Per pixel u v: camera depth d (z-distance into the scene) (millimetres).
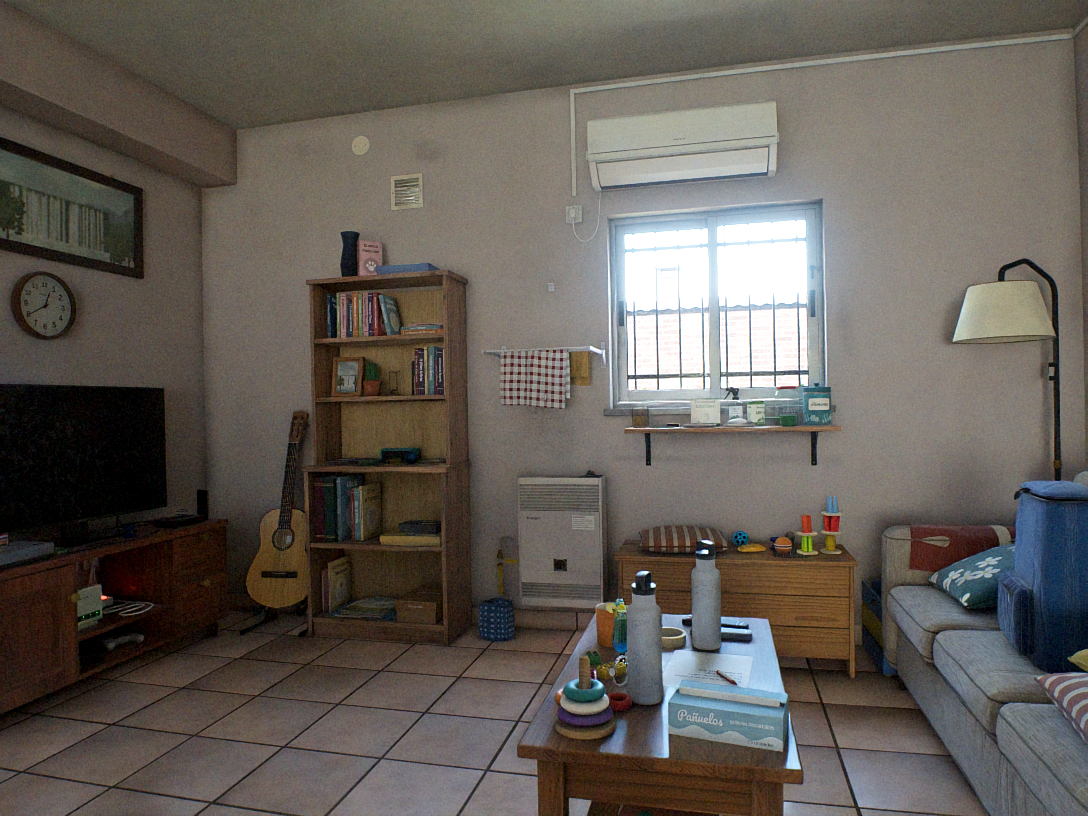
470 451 3496
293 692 2672
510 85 3349
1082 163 2819
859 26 2847
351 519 3401
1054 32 2865
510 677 2794
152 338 3501
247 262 3787
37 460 2682
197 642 3268
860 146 3053
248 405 3794
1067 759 1237
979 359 2951
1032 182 2894
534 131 3401
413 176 3549
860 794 1890
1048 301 2885
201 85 3257
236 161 3794
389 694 2644
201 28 2765
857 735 2230
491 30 2848
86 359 3123
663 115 3058
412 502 3551
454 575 3268
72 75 2799
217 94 3357
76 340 3073
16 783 2003
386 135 3586
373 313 3394
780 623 2759
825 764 2057
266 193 3756
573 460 3373
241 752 2197
